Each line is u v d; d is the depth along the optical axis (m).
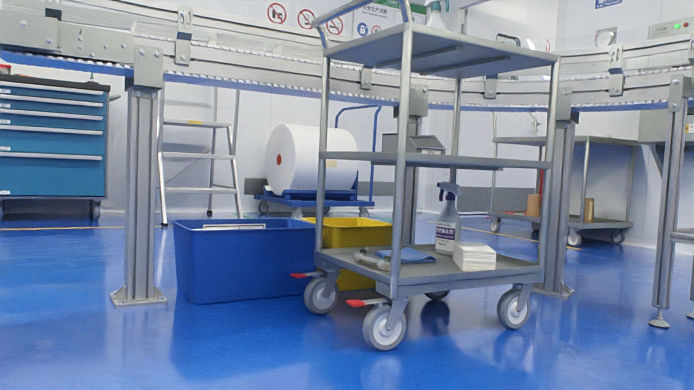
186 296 1.810
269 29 1.805
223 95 4.612
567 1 4.263
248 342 1.408
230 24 1.725
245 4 4.647
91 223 3.564
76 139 3.566
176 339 1.405
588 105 1.983
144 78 1.628
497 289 2.174
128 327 1.483
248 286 1.816
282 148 4.378
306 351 1.362
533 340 1.539
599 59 1.921
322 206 1.700
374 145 4.531
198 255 1.714
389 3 5.391
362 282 2.056
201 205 4.592
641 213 3.732
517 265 1.718
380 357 1.345
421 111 2.135
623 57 1.858
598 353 1.453
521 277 1.592
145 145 1.698
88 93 3.550
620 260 3.071
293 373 1.218
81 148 3.586
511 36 5.779
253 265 1.814
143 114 1.688
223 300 1.778
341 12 1.453
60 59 1.512
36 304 1.659
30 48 1.470
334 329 1.552
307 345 1.407
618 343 1.548
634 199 3.776
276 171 4.473
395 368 1.277
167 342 1.379
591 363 1.374
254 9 4.692
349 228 1.987
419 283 1.386
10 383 1.097
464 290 2.128
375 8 5.311
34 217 3.732
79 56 1.533
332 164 4.359
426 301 1.925
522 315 1.645
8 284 1.884
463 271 1.575
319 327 1.564
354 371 1.246
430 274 1.508
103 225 3.496
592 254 3.250
